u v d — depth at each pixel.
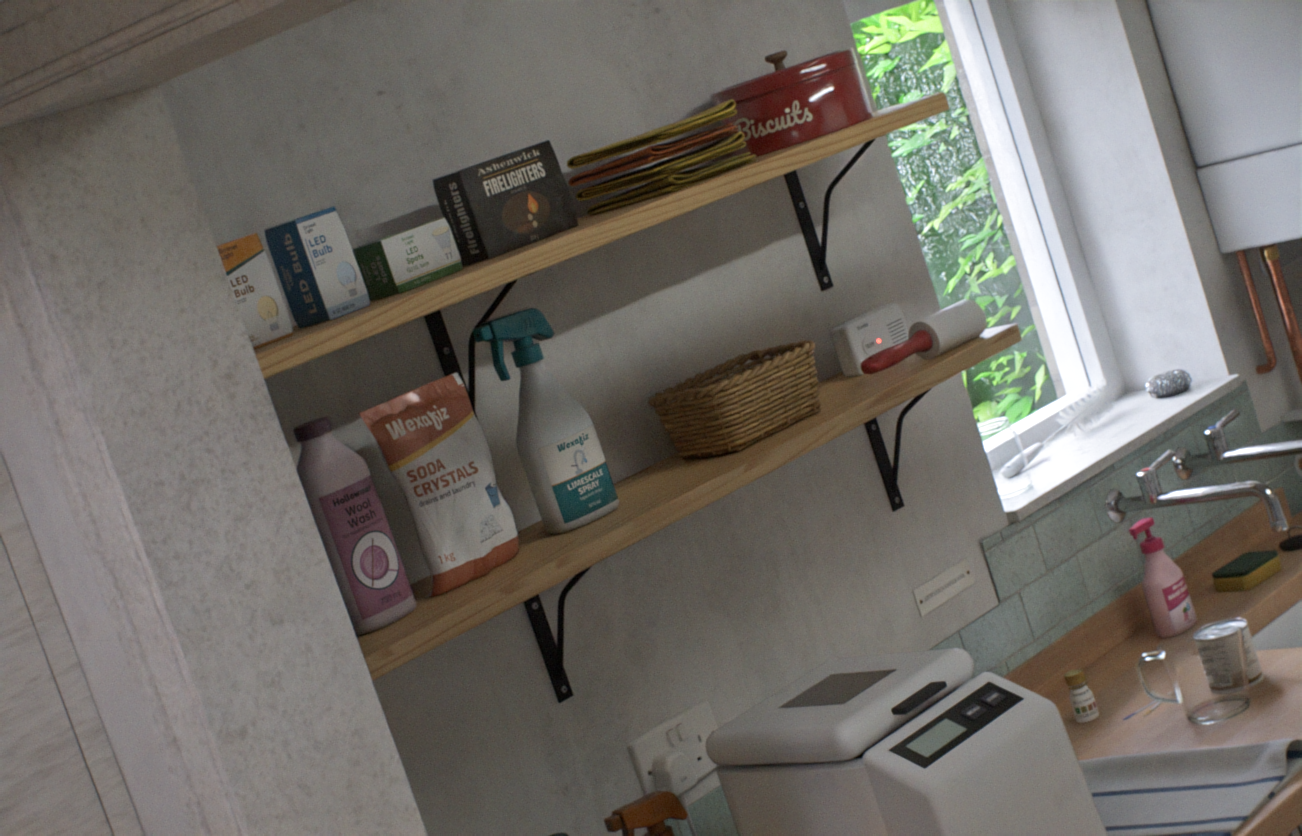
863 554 3.306
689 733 3.029
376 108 2.826
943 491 3.439
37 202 1.666
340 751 1.781
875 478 3.343
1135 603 3.698
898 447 3.327
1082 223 4.066
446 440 2.657
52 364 1.690
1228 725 3.140
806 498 3.243
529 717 2.867
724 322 3.178
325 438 2.546
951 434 3.467
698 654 3.069
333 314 2.559
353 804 1.783
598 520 2.778
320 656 1.779
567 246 2.690
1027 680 3.495
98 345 1.685
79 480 1.713
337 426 2.729
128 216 1.715
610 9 3.108
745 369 3.099
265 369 2.392
